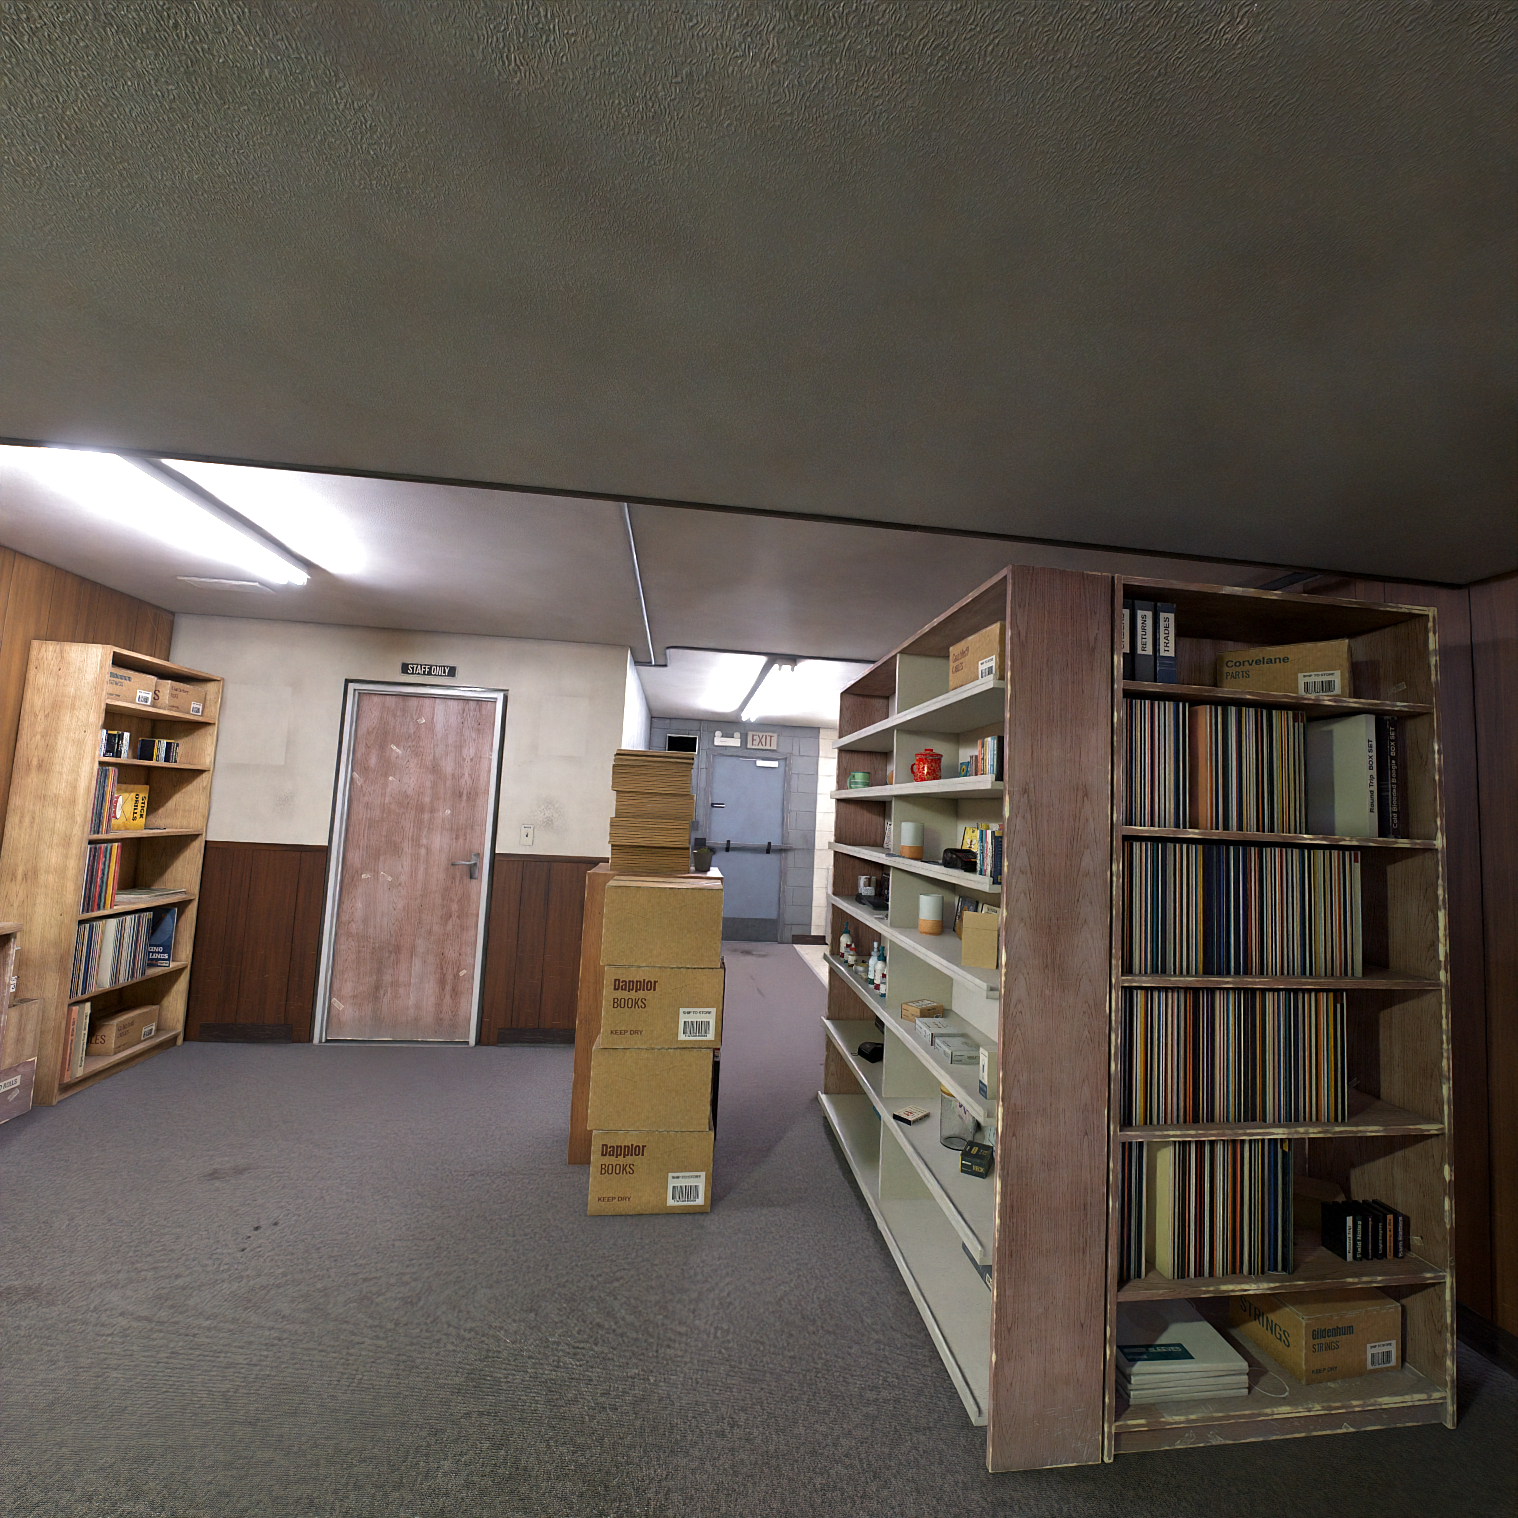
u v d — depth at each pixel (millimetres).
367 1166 2589
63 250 1007
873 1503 1398
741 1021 4641
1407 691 1845
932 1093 2418
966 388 1250
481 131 804
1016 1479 1463
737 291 1041
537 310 1101
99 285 1079
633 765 2897
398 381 1308
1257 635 2074
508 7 673
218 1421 1497
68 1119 2797
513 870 4029
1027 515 1754
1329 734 1889
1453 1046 2003
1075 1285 1533
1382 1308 1703
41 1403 1506
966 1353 1687
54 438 1578
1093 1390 1519
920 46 692
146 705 3372
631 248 969
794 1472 1459
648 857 2888
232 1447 1439
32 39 712
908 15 665
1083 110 746
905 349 1153
